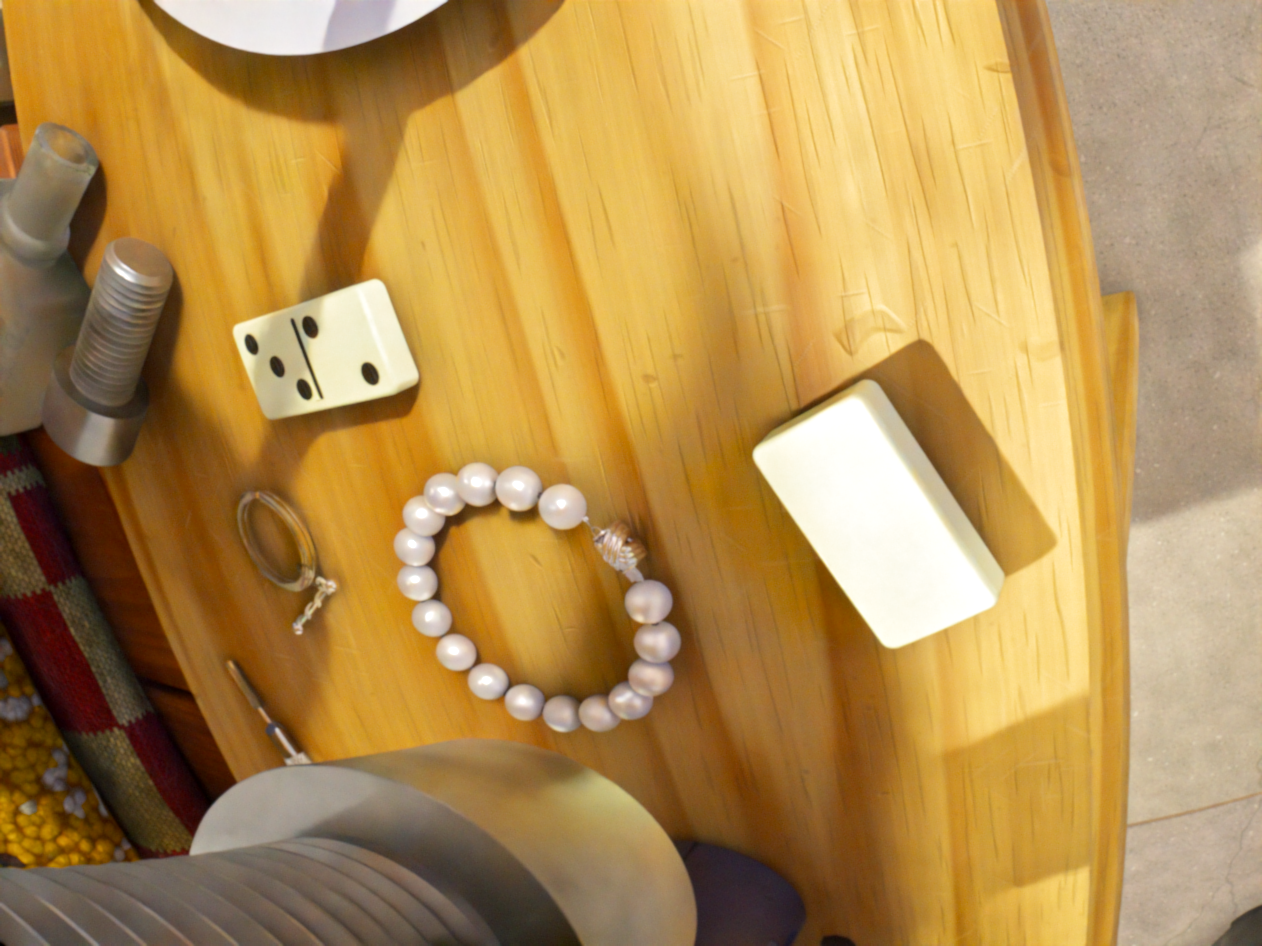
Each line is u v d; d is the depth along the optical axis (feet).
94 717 1.023
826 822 0.547
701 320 0.584
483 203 0.650
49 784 0.879
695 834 0.594
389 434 0.697
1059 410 0.491
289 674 0.782
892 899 0.521
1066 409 0.490
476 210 0.653
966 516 0.513
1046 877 0.470
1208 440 2.012
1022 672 0.493
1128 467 1.263
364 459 0.710
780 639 0.564
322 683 0.761
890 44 0.533
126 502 0.880
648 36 0.595
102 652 1.090
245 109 0.749
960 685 0.510
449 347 0.667
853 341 0.544
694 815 0.594
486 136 0.647
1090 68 2.161
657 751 0.606
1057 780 0.476
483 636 0.669
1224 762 1.889
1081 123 2.171
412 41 0.672
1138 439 2.094
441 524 0.655
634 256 0.603
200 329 0.791
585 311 0.619
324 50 0.634
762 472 0.534
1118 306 2.018
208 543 0.816
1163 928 1.872
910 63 0.528
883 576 0.501
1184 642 1.995
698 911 0.502
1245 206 1.993
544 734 0.650
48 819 0.836
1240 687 1.902
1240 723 1.886
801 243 0.557
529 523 0.644
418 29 0.669
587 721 0.590
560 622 0.637
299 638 0.768
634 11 0.599
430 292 0.672
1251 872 1.770
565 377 0.627
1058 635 0.485
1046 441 0.494
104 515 1.129
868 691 0.537
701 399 0.585
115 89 0.833
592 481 0.621
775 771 0.565
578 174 0.618
